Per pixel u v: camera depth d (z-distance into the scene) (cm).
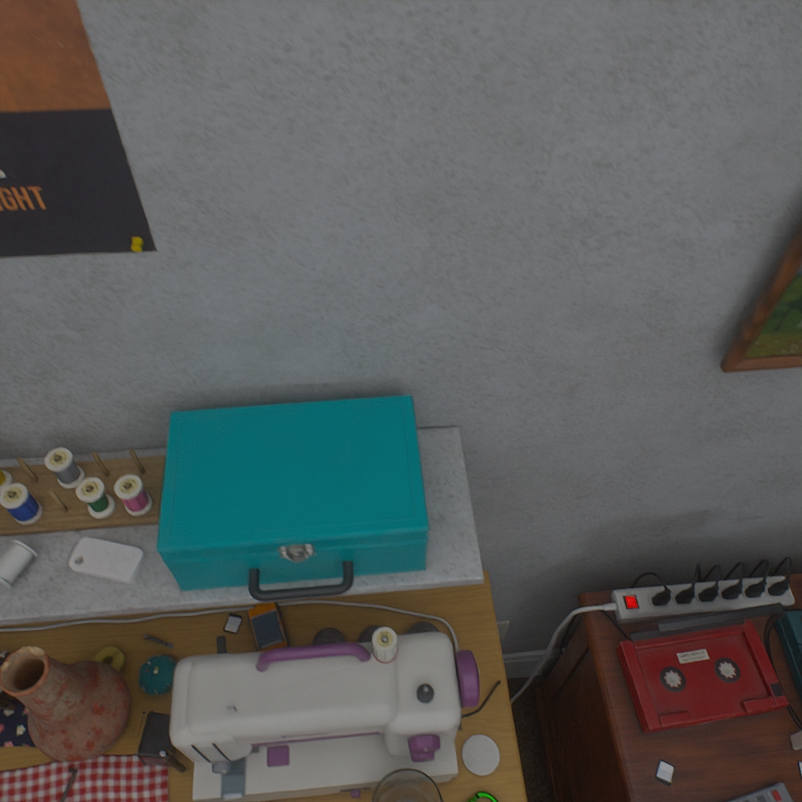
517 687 193.2
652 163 65.2
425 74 56.4
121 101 55.9
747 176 67.4
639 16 54.3
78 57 52.8
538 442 102.0
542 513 120.2
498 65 56.4
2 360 78.3
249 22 52.0
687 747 118.5
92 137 58.0
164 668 117.4
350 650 90.7
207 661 94.2
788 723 120.7
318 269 71.8
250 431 82.4
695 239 73.2
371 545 77.9
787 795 112.7
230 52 53.6
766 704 118.2
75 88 54.7
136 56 53.3
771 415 101.8
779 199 70.0
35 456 93.5
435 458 93.4
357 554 79.4
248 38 52.9
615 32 55.1
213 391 86.0
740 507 125.3
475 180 64.9
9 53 52.1
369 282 73.9
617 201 68.3
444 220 68.3
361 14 52.3
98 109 56.2
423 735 92.7
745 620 130.5
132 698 118.4
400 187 64.8
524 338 83.3
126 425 89.9
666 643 123.7
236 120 58.1
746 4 54.3
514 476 109.2
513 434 99.7
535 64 56.6
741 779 115.9
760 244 74.6
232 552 76.2
